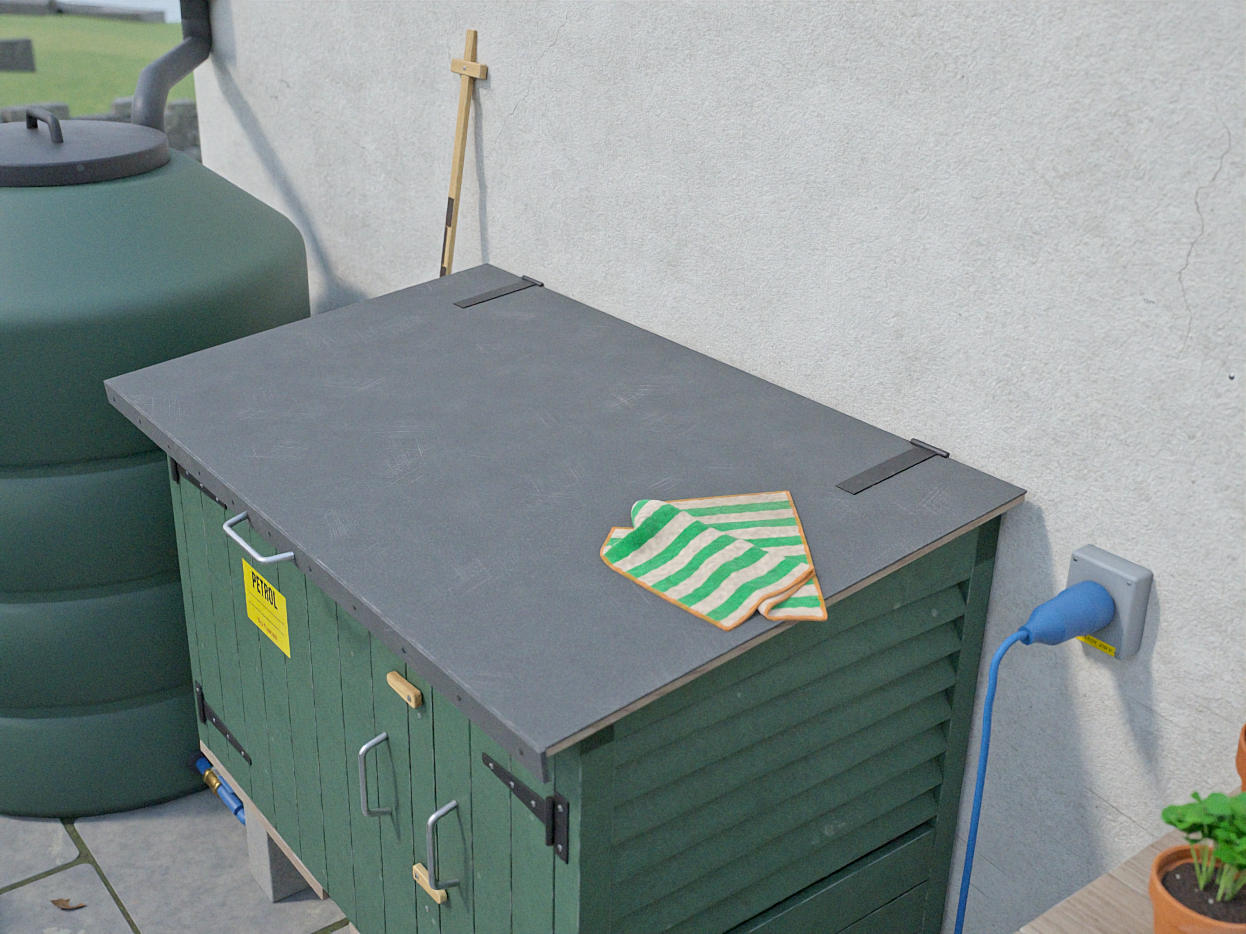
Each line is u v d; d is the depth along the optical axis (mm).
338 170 3033
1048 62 1562
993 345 1711
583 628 1501
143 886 2578
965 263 1720
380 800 1875
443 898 1758
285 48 3103
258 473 1884
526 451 1885
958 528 1633
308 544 1704
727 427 1907
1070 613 1571
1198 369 1499
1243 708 1546
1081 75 1531
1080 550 1645
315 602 1902
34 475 2457
